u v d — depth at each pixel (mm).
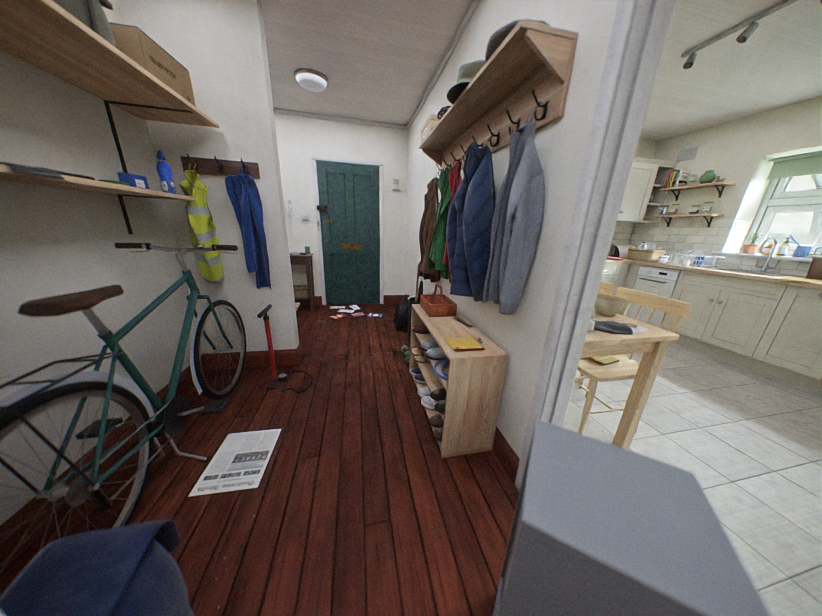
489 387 1345
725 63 2015
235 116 1710
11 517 941
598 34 801
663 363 2621
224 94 1664
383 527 1091
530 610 502
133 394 1066
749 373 2494
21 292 992
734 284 2590
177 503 1149
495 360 1299
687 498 509
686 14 1590
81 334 1202
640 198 3548
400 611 855
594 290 957
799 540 1107
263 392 1919
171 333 1781
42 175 842
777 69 2059
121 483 1225
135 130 1537
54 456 1082
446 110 1587
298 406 1788
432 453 1459
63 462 1114
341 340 2833
